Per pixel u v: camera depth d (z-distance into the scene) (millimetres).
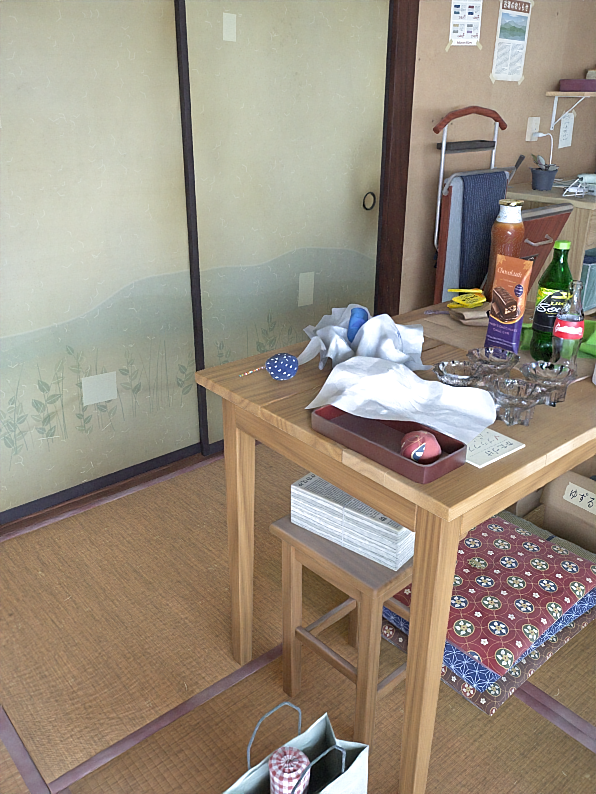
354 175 2487
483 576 1582
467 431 1072
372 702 1294
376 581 1169
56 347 1998
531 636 1433
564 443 1048
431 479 936
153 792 1283
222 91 2046
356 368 1181
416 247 2811
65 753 1356
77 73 1801
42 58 1736
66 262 1939
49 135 1804
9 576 1842
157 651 1602
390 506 1024
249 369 1313
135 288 2103
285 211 2336
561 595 1541
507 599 1513
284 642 1434
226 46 2009
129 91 1903
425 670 1063
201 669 1553
